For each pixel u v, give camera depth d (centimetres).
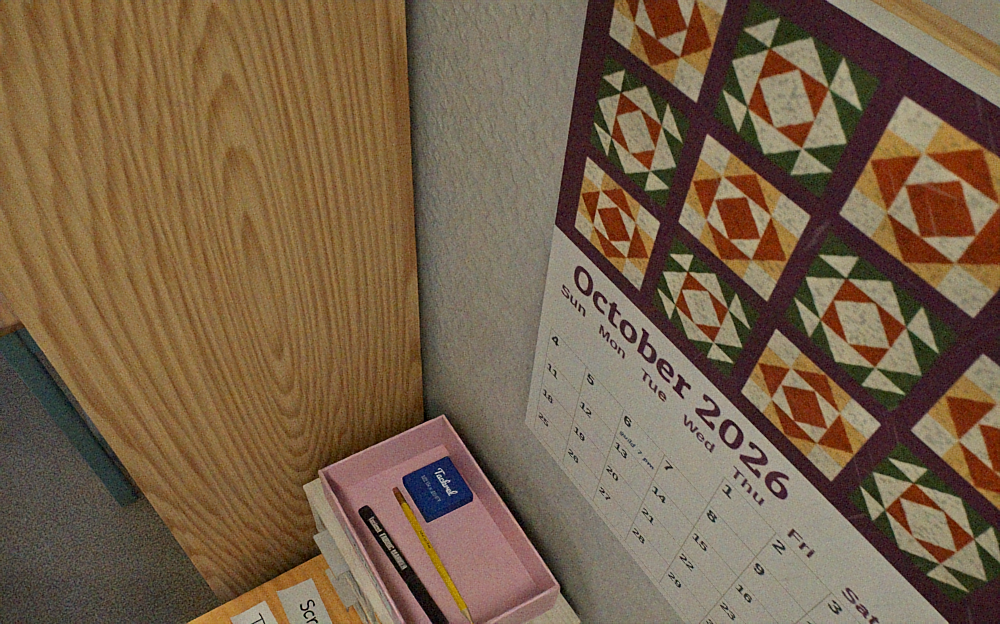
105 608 188.5
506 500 87.5
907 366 29.4
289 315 69.1
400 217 67.0
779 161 30.3
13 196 48.3
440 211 67.1
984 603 31.4
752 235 33.3
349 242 66.1
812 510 38.1
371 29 52.2
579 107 39.7
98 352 61.1
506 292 63.0
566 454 61.2
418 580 76.1
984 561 30.4
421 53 57.2
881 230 27.7
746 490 42.2
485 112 53.0
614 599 72.7
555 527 77.7
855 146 27.1
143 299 59.4
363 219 64.9
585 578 76.8
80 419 173.1
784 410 36.6
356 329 75.4
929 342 28.1
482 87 51.9
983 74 23.1
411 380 87.2
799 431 36.3
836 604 39.9
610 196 40.8
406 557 78.6
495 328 68.2
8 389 224.0
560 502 73.4
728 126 31.7
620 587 70.1
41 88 44.4
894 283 28.3
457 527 80.3
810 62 27.2
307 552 106.2
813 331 32.7
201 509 85.0
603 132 38.9
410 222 68.1
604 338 48.0
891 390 30.6
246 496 87.7
